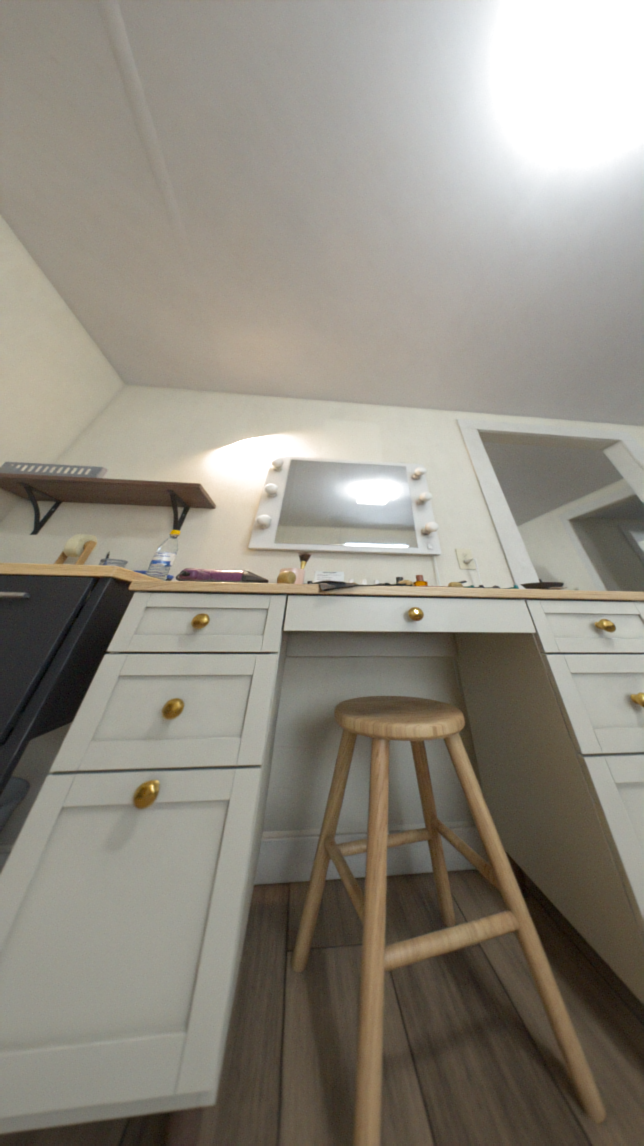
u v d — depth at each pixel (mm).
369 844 496
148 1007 357
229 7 724
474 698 892
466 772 597
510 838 696
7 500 1234
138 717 522
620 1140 359
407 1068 416
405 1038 446
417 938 442
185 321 1481
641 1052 434
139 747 493
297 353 1650
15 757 491
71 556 1044
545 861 600
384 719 625
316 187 1021
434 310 1416
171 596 649
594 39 731
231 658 588
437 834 671
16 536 1186
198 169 983
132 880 413
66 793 453
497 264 1233
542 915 638
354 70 804
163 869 422
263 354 1658
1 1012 346
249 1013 472
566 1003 489
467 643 961
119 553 1186
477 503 1556
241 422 1767
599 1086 401
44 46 776
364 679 1000
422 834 668
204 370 1768
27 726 512
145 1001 359
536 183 1006
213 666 576
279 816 783
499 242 1162
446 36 757
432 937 444
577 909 527
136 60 793
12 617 600
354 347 1610
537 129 897
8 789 642
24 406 1262
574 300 1366
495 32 751
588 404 2006
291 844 748
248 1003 485
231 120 887
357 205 1064
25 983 358
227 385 1877
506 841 707
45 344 1325
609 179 996
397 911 643
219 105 861
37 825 431
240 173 991
